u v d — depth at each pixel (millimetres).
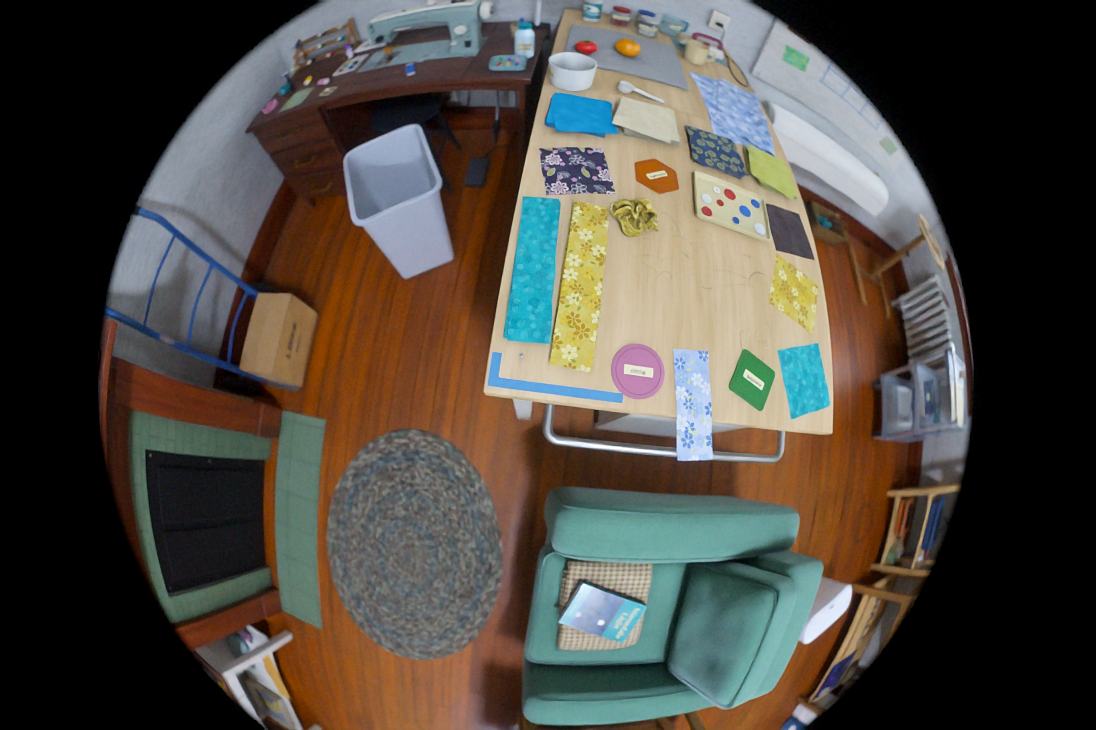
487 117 1564
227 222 1102
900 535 1130
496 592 1303
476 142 1646
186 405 770
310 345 1444
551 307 583
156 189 496
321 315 1479
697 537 784
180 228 778
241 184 1097
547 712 691
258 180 1216
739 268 616
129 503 395
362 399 1419
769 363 587
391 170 1265
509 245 609
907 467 1397
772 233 635
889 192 1055
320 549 1306
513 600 1303
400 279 1506
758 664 529
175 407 709
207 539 852
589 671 868
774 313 604
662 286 604
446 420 1415
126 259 460
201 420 856
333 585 1280
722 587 737
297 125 918
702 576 833
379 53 876
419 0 727
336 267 1514
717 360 585
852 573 1296
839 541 1338
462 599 1293
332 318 1473
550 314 581
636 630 852
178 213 726
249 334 1197
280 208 1475
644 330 590
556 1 784
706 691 608
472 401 1429
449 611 1281
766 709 1130
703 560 797
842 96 655
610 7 779
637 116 651
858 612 1078
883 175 971
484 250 1534
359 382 1430
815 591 602
